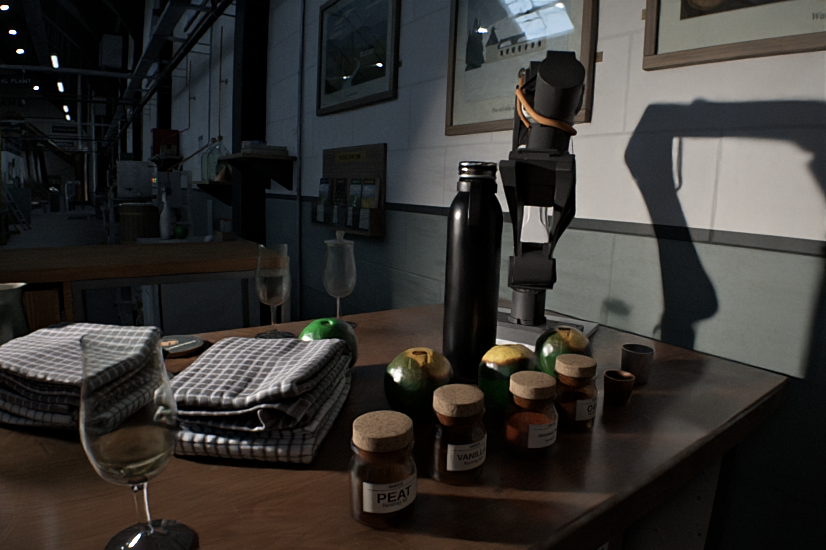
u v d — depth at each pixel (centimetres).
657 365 75.1
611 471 44.4
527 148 58.7
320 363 47.6
